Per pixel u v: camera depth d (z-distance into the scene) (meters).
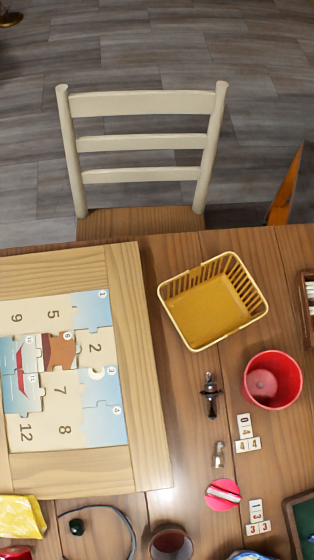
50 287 0.803
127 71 2.098
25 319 0.784
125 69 2.104
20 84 2.040
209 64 2.155
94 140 0.999
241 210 1.803
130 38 2.217
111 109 0.919
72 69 2.093
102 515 0.689
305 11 2.493
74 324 0.778
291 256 0.908
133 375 0.749
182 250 0.899
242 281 0.823
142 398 0.735
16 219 1.733
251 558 0.658
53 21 2.276
